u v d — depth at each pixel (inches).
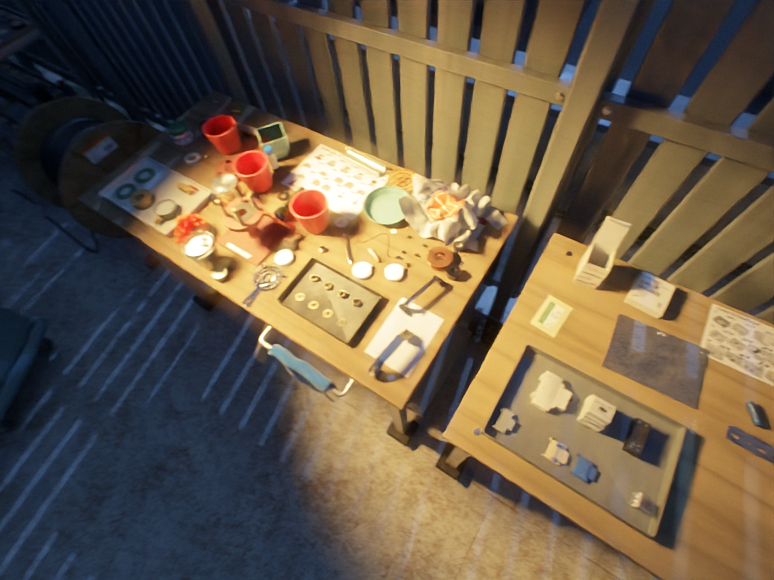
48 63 111.00
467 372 68.67
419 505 59.37
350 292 41.96
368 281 42.64
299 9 45.46
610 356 36.69
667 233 42.41
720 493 30.92
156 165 53.88
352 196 48.66
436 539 57.12
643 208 41.71
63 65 107.21
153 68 79.38
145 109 97.48
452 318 39.83
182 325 77.29
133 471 64.76
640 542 29.77
